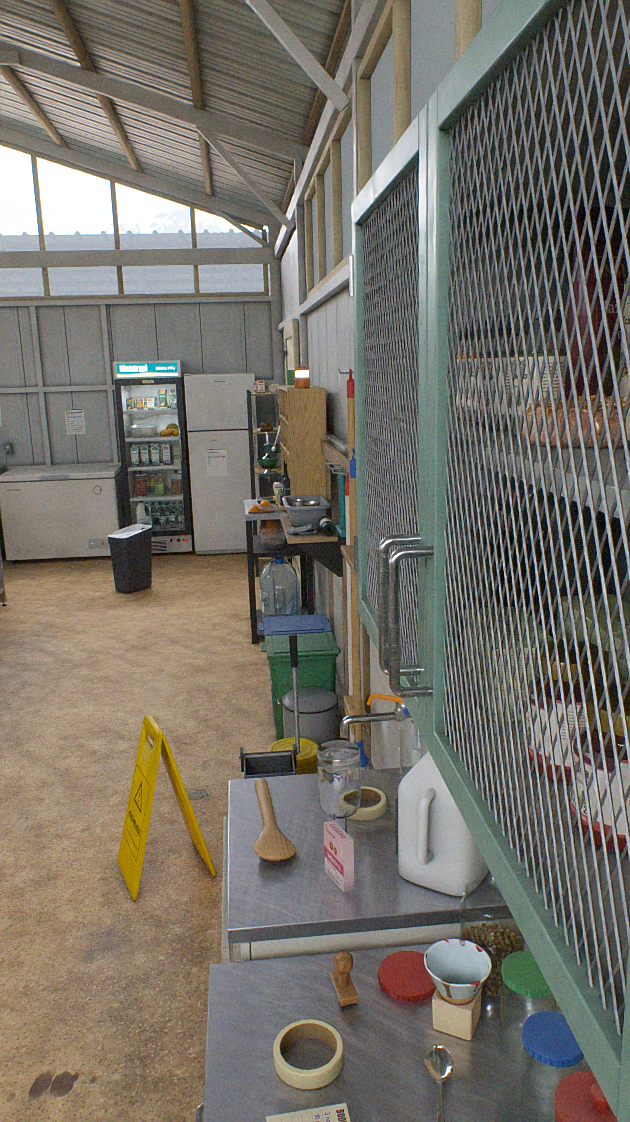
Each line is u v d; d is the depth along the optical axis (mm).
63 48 5142
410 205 765
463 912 1413
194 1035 2295
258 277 10445
